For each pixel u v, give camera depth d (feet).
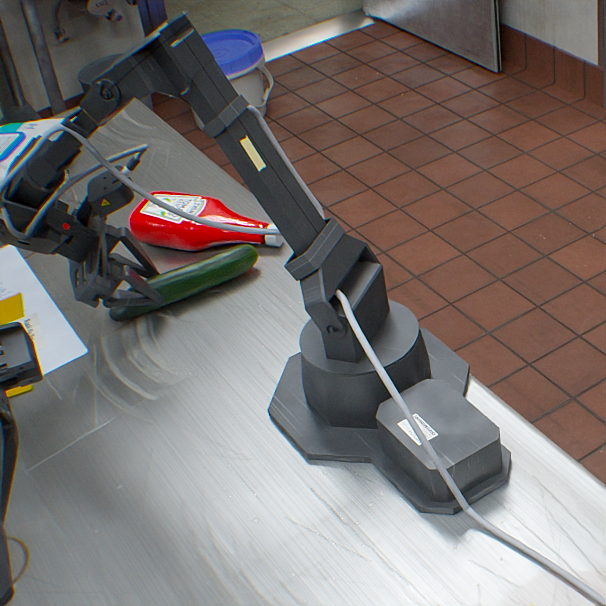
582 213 9.822
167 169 4.956
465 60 12.443
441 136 11.042
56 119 4.988
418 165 10.612
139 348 3.940
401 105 11.631
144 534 3.249
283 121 11.515
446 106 11.555
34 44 8.663
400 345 3.450
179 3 14.635
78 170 5.023
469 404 3.365
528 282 9.060
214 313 4.076
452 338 8.550
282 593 3.064
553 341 8.469
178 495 3.368
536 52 11.852
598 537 3.176
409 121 11.333
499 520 3.242
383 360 3.399
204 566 3.147
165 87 2.886
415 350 3.468
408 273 9.235
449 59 12.487
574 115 11.269
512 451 3.456
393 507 3.298
